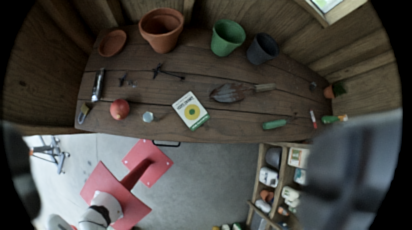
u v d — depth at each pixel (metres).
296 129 0.533
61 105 0.362
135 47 0.420
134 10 0.410
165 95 0.425
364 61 0.262
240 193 1.326
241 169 1.362
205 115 0.441
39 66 0.149
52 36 0.169
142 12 0.436
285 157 0.926
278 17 0.407
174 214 1.145
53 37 0.180
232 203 1.292
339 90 0.485
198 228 1.167
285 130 0.514
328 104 0.660
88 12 0.297
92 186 0.365
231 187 1.314
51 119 0.283
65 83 0.376
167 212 1.133
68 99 0.420
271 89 0.481
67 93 0.406
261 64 0.526
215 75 0.470
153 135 0.403
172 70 0.440
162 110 0.418
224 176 1.314
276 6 0.345
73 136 0.982
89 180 0.365
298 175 0.868
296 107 0.548
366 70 0.263
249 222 1.182
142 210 0.406
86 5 0.245
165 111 0.420
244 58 0.509
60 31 0.211
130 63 0.411
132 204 0.401
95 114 0.363
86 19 0.336
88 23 0.373
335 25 0.208
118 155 1.113
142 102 0.407
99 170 0.389
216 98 0.451
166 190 1.173
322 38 0.396
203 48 0.478
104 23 0.431
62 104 0.370
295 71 0.582
